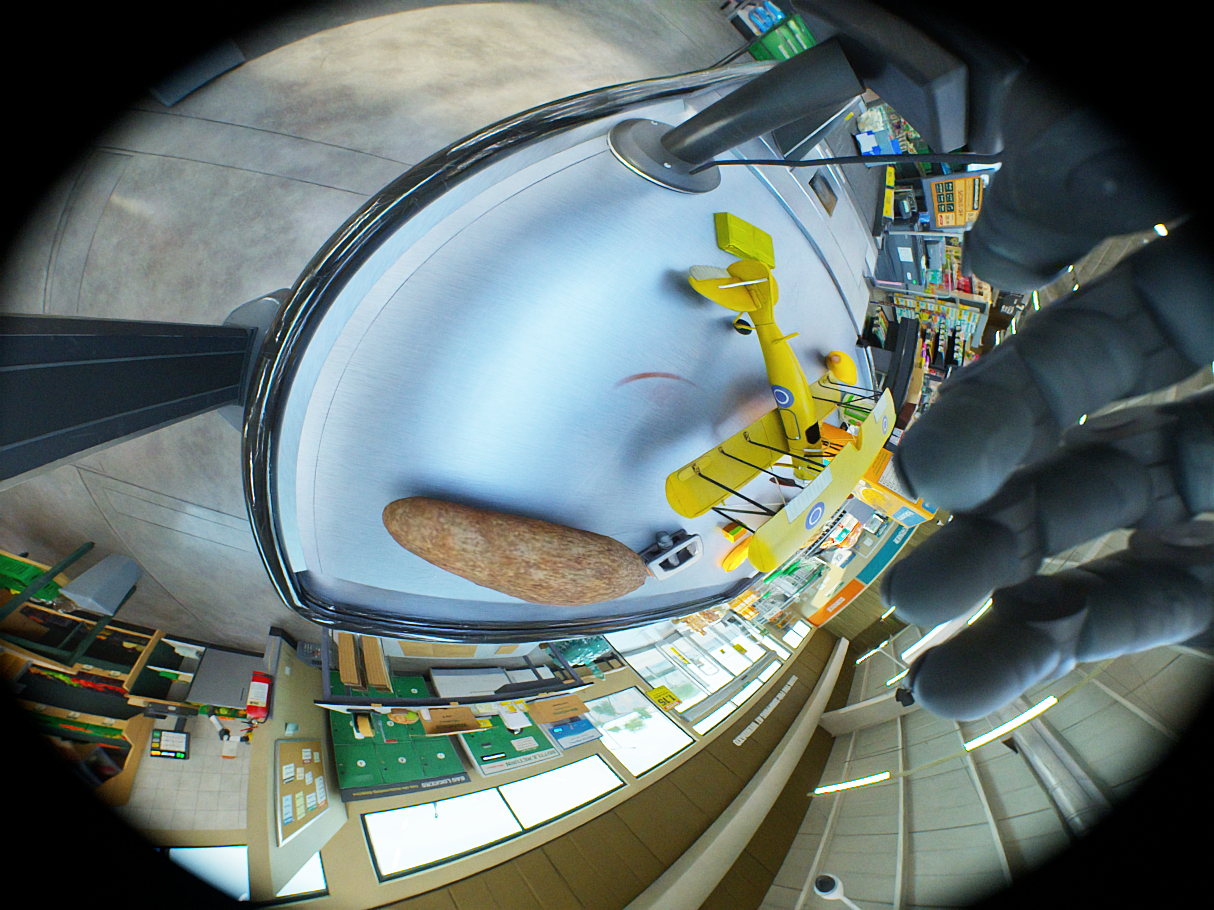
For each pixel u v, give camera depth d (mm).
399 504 149
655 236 141
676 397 248
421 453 170
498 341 155
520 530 190
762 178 94
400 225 55
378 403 135
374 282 82
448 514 162
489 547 166
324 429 118
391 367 127
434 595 240
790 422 245
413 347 128
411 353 130
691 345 223
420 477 178
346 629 158
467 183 52
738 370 266
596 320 176
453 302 123
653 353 212
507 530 182
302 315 54
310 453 117
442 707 681
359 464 146
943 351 1046
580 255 135
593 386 207
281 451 94
